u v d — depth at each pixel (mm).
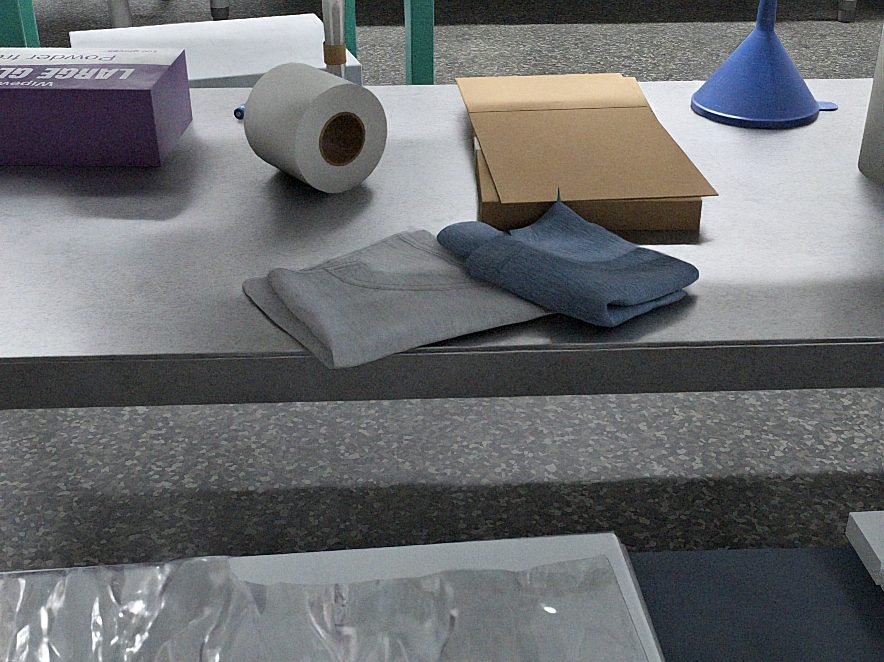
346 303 686
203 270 747
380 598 455
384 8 2671
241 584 462
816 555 496
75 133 901
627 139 897
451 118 1021
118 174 900
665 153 869
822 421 1130
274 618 444
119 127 898
